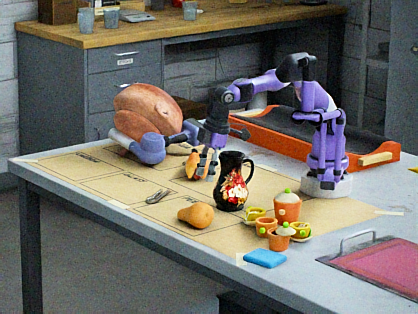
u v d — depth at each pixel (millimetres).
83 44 5272
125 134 3458
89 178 3264
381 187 3201
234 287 2702
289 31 6810
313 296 2465
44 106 5683
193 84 6628
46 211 5655
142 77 5562
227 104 2788
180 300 4621
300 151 3439
